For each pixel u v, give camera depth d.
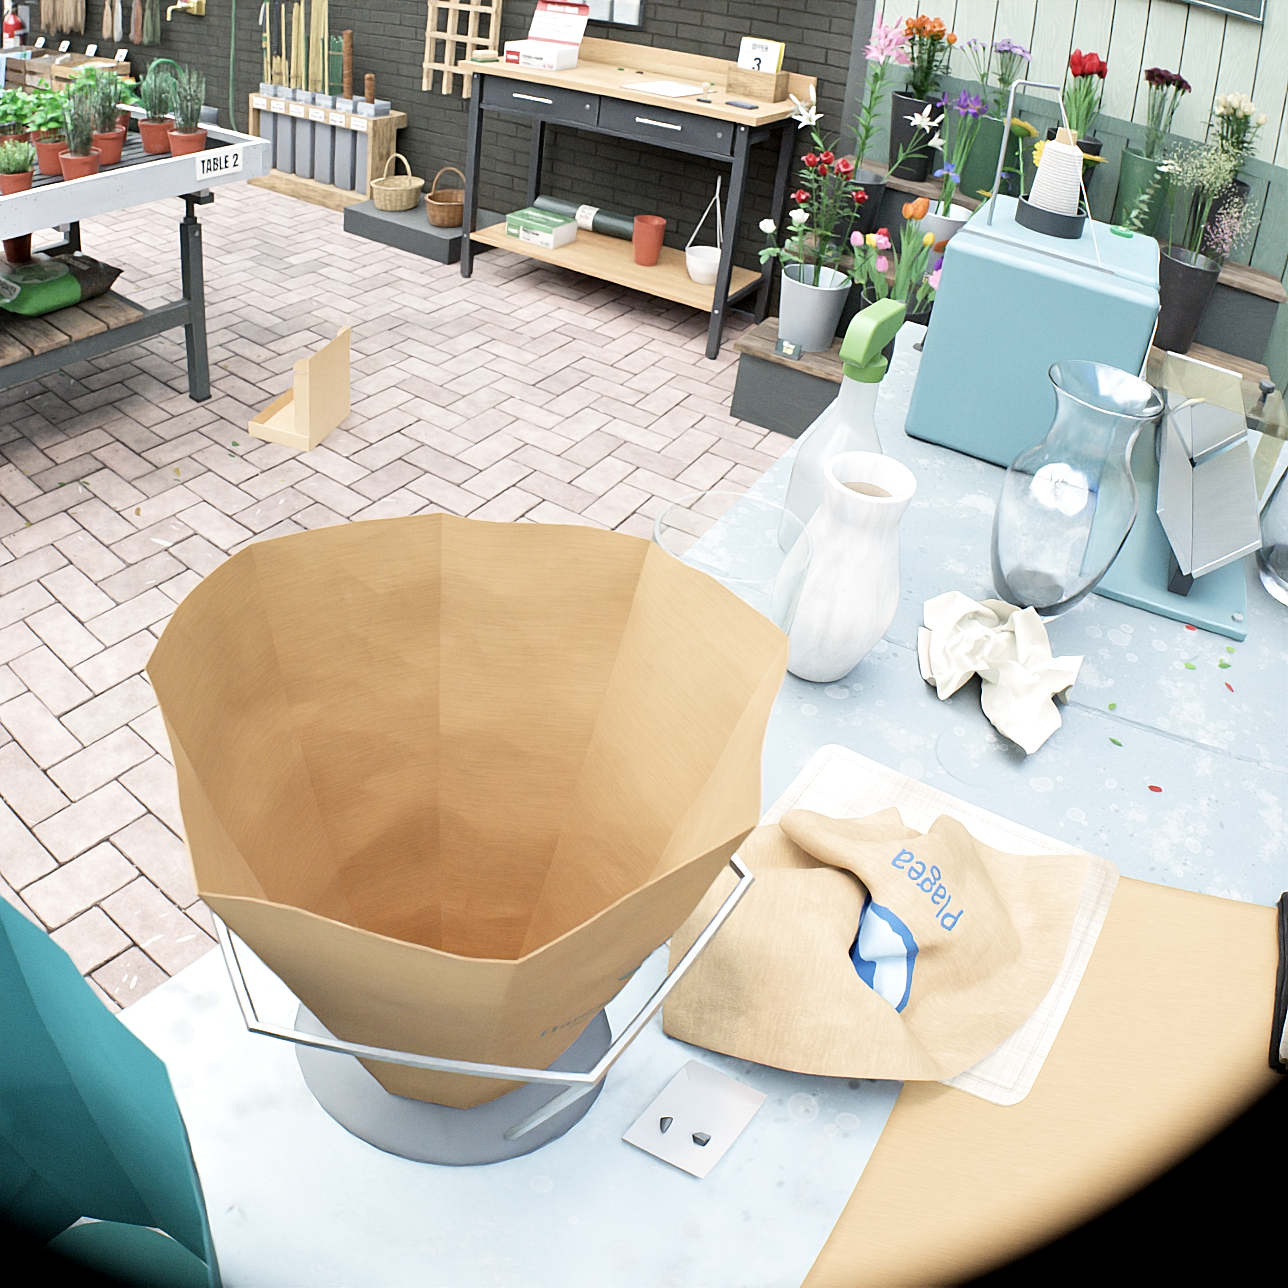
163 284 3.722
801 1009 0.375
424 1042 0.268
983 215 1.135
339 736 0.382
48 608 1.893
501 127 4.394
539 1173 0.322
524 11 4.156
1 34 6.758
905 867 0.440
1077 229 1.075
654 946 0.264
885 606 0.664
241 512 2.352
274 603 0.353
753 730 0.296
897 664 0.724
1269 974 0.369
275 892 0.334
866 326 0.782
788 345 2.892
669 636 0.362
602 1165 0.328
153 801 1.458
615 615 0.392
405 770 0.405
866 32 3.326
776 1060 0.366
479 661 0.396
